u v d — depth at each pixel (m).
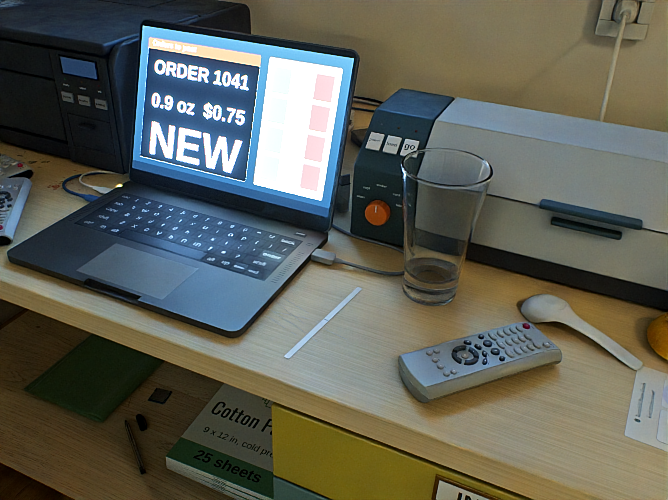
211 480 1.120
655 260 0.642
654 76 0.994
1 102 0.950
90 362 1.394
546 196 0.667
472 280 0.720
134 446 1.198
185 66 0.813
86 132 0.903
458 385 0.550
